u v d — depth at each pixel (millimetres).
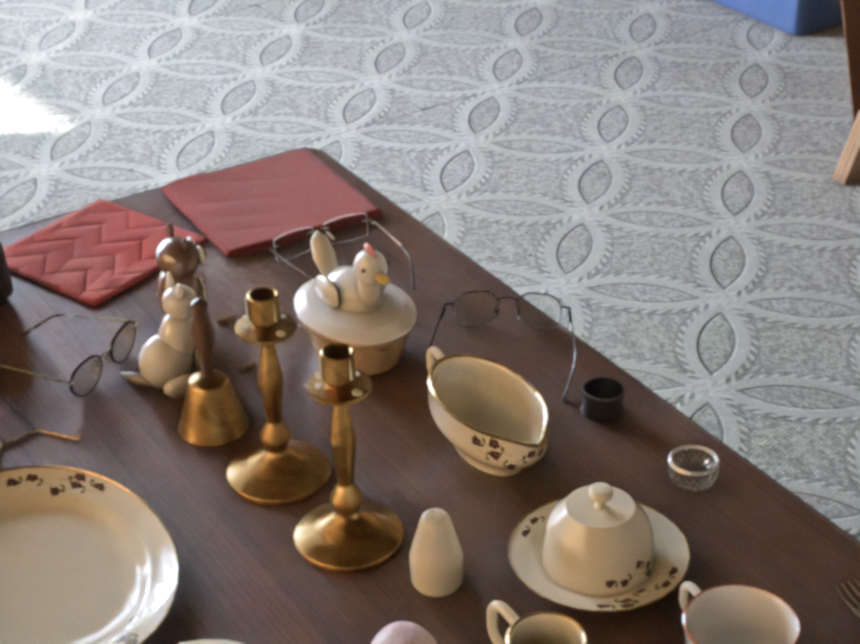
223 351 1753
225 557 1458
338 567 1435
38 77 4324
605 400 1608
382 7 4708
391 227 1986
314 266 1908
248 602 1405
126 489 1507
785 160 3788
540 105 4090
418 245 1945
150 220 2006
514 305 1820
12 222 3618
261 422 1637
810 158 3794
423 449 1591
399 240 1957
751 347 3104
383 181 3747
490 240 3493
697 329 3164
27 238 1974
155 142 3959
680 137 3909
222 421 1601
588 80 4218
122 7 4759
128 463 1583
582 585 1390
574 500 1410
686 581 1415
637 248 3446
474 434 1513
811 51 4345
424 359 1730
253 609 1398
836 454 2806
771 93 4117
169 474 1566
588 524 1381
